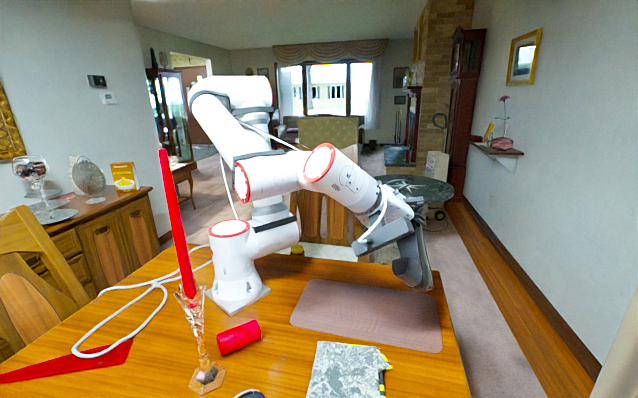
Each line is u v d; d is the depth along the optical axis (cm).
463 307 187.4
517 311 184.3
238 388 61.5
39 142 176.5
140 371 66.0
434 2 361.3
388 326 76.1
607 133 140.4
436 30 370.5
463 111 334.4
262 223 87.2
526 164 214.4
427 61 384.1
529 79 209.6
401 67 676.9
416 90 406.0
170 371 65.8
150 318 81.0
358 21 486.9
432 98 397.4
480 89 320.3
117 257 179.1
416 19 483.1
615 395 95.4
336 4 390.4
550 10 193.0
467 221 312.6
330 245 172.8
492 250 254.9
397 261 64.8
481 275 221.1
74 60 194.3
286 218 89.2
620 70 134.8
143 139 254.0
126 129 236.3
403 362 66.2
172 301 88.4
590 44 154.7
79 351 71.9
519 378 140.6
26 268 81.0
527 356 153.3
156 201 272.7
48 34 179.0
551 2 192.4
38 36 174.0
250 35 575.0
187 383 62.9
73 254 152.4
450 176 358.0
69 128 192.9
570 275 161.9
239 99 82.0
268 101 87.3
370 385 58.8
